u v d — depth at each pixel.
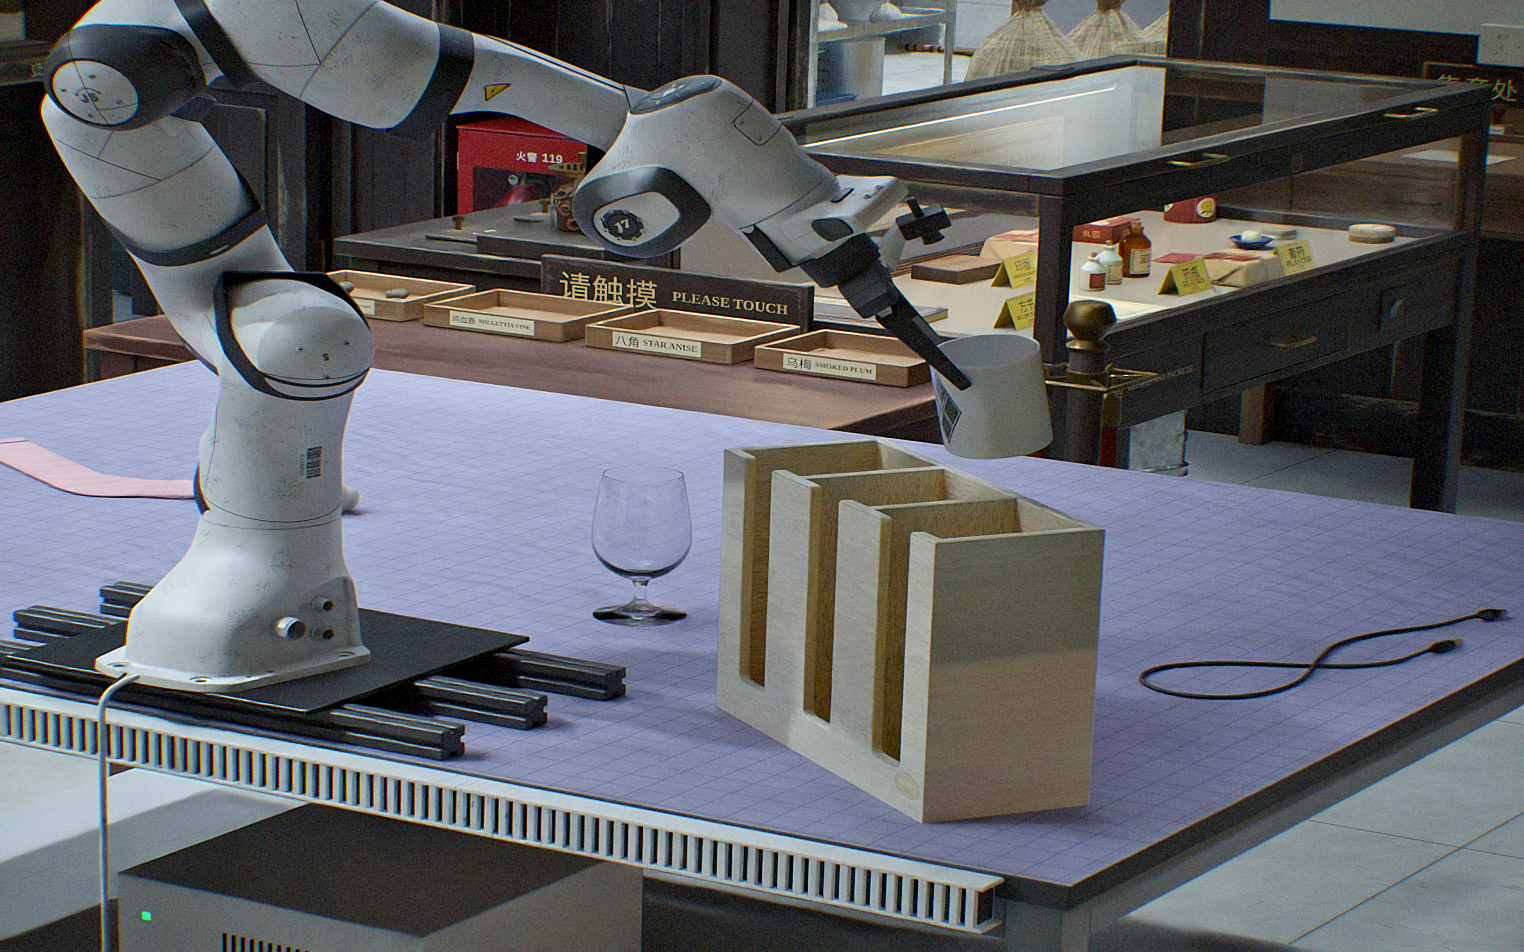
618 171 3.147
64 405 4.613
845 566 3.212
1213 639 3.701
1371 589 3.893
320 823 4.080
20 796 5.462
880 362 4.872
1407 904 5.129
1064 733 3.170
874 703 3.197
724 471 3.390
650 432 4.530
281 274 3.394
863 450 3.427
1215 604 3.826
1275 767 3.309
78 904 4.425
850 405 4.754
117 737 3.390
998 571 3.104
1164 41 10.399
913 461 3.374
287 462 3.394
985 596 3.106
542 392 4.736
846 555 3.208
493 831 3.219
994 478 4.335
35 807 4.762
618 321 5.120
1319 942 4.980
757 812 3.164
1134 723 3.427
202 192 3.301
